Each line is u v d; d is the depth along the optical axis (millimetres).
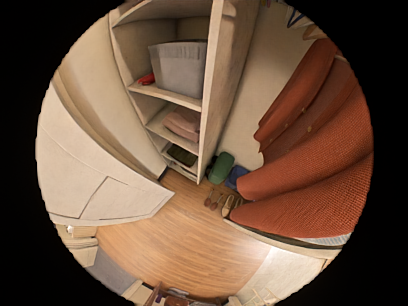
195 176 1123
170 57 195
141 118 551
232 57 210
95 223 230
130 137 554
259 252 841
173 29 290
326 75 77
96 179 210
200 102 287
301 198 100
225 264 773
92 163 175
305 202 88
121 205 403
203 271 706
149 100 535
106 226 792
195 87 258
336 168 60
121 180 321
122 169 301
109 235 731
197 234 993
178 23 263
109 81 252
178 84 272
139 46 243
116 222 409
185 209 1134
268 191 228
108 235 724
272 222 137
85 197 173
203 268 735
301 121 235
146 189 543
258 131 484
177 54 182
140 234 885
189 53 172
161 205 1052
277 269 583
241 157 1083
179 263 752
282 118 338
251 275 617
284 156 177
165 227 995
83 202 164
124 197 398
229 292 430
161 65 227
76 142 109
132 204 502
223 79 248
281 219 120
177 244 900
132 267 541
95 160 182
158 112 665
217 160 1051
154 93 309
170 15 158
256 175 272
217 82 222
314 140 103
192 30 301
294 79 244
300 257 584
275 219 133
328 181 63
